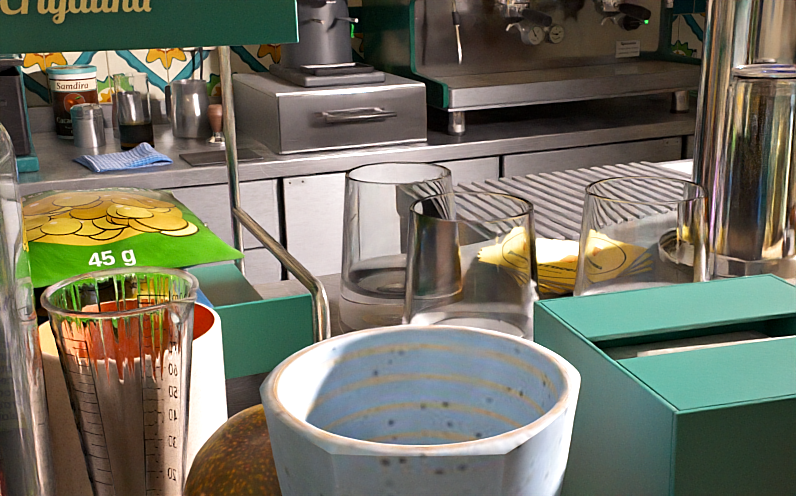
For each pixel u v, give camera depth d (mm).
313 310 699
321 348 309
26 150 2009
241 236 718
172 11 472
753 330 401
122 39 467
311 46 2294
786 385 302
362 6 2655
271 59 2638
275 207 2136
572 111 2633
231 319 520
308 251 2165
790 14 688
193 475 348
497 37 2490
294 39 496
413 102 2217
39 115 2451
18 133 1995
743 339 390
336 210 2166
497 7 2470
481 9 2456
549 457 263
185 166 2046
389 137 2217
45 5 452
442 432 326
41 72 2441
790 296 377
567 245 811
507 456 246
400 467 244
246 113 2379
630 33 2630
